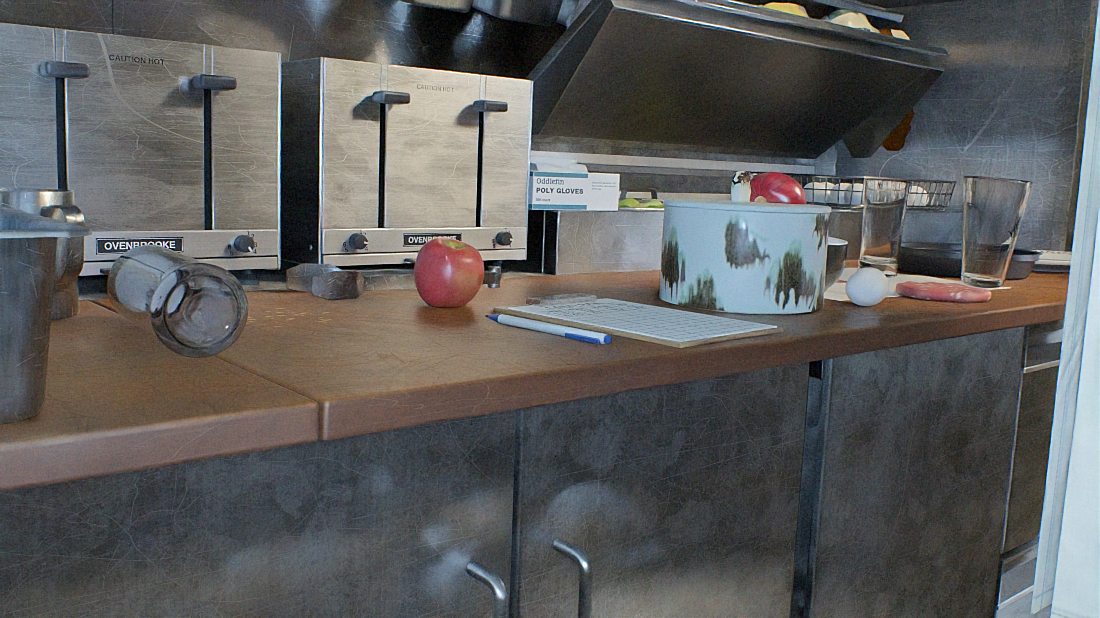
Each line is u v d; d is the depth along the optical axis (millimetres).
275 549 596
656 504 820
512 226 1272
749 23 1577
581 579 724
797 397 932
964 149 2002
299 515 604
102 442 492
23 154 892
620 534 796
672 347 793
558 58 1464
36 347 494
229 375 627
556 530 748
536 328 843
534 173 1273
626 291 1150
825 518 992
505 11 1477
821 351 894
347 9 1487
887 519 1073
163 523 548
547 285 1177
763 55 1686
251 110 1026
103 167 939
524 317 920
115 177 947
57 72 875
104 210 944
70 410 527
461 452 680
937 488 1140
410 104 1150
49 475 478
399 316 896
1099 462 426
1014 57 1912
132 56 942
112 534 531
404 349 739
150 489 541
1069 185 1845
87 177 930
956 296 1166
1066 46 1837
